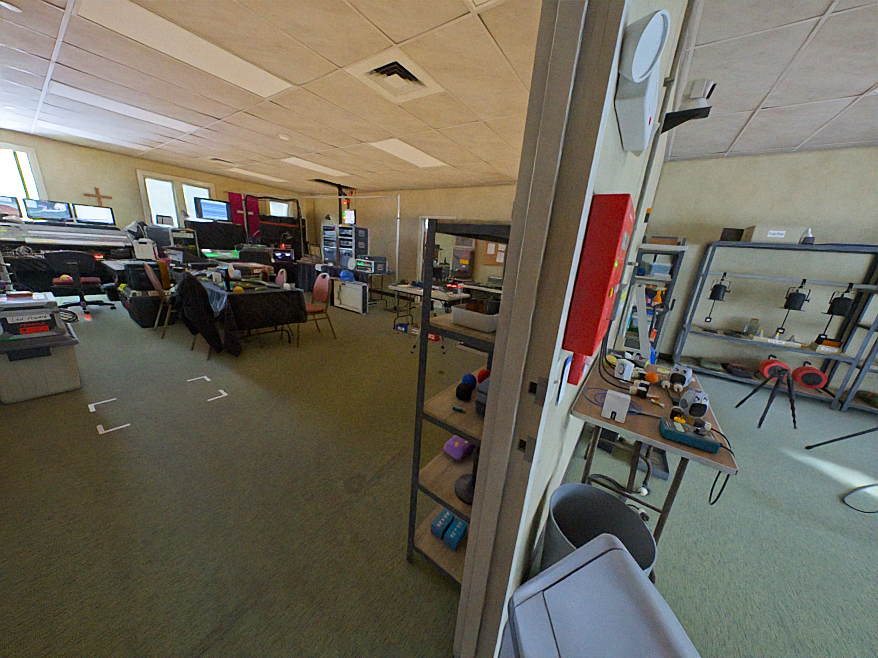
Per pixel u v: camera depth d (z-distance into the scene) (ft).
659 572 4.455
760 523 5.508
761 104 8.353
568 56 1.638
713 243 11.939
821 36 5.886
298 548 4.330
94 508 4.664
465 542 4.211
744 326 12.883
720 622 3.895
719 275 12.340
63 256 12.921
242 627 3.422
